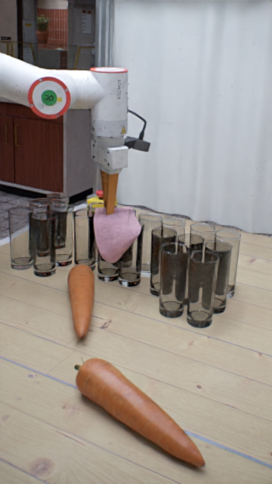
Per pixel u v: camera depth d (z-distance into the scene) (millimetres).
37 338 986
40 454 718
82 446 735
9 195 4776
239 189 1587
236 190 1595
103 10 1594
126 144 1161
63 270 1270
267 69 1455
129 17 1623
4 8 7545
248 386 879
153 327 1042
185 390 862
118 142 1125
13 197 4726
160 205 1717
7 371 888
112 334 1011
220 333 1032
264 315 1107
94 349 961
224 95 1544
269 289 1224
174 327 1046
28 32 8715
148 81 1658
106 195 1176
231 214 1620
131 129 1708
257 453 738
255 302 1160
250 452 739
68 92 970
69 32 10018
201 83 1555
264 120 1490
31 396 830
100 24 1616
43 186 4543
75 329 975
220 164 1595
